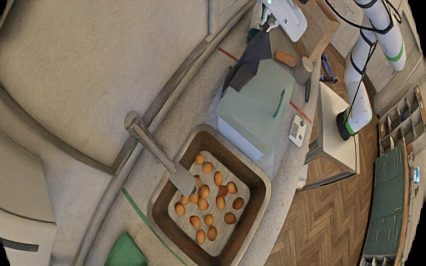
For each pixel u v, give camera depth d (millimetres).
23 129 96
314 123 1577
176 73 546
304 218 1217
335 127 622
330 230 1122
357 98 452
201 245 582
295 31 330
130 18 267
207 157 716
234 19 739
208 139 621
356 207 1147
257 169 525
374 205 956
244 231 488
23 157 92
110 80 300
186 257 425
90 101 265
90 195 362
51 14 93
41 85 124
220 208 605
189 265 415
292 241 1149
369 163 1333
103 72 270
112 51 268
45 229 89
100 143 346
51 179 194
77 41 173
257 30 697
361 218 1068
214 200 650
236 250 448
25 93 88
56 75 154
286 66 696
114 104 346
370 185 1206
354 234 1017
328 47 2160
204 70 673
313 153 671
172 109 607
